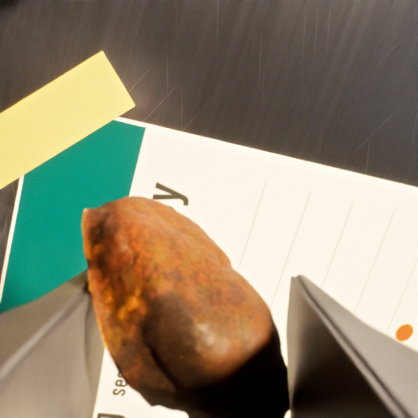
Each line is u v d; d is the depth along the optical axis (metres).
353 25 0.175
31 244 0.178
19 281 0.182
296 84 0.178
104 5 0.160
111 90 0.166
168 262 0.089
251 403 0.093
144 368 0.087
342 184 0.192
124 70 0.167
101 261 0.092
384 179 0.196
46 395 0.073
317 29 0.174
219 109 0.176
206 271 0.093
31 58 0.161
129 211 0.097
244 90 0.176
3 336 0.070
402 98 0.187
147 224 0.094
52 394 0.076
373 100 0.185
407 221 0.202
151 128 0.173
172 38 0.166
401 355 0.073
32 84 0.163
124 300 0.087
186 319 0.083
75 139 0.169
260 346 0.089
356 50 0.178
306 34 0.173
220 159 0.181
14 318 0.077
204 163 0.180
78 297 0.089
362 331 0.081
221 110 0.176
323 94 0.181
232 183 0.184
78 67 0.162
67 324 0.080
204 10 0.165
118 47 0.164
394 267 0.208
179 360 0.084
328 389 0.081
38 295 0.185
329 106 0.183
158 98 0.171
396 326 0.218
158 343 0.084
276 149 0.184
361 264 0.205
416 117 0.190
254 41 0.171
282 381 0.099
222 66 0.172
